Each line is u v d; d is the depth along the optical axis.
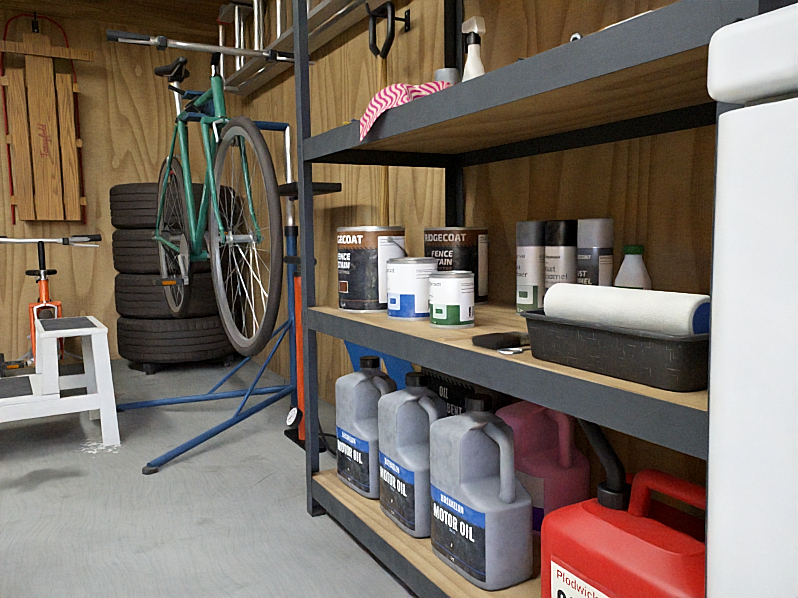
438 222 1.930
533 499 1.308
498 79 0.917
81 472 2.009
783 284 0.476
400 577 1.260
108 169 3.732
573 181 1.444
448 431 1.181
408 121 1.137
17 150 3.390
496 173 1.678
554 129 1.403
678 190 1.214
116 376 3.365
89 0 3.574
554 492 1.300
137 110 3.780
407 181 2.076
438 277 1.229
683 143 1.200
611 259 1.234
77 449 2.226
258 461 2.070
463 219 1.818
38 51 3.384
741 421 0.510
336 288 2.615
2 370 3.274
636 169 1.294
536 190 1.550
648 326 0.775
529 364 0.897
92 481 1.934
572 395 0.823
